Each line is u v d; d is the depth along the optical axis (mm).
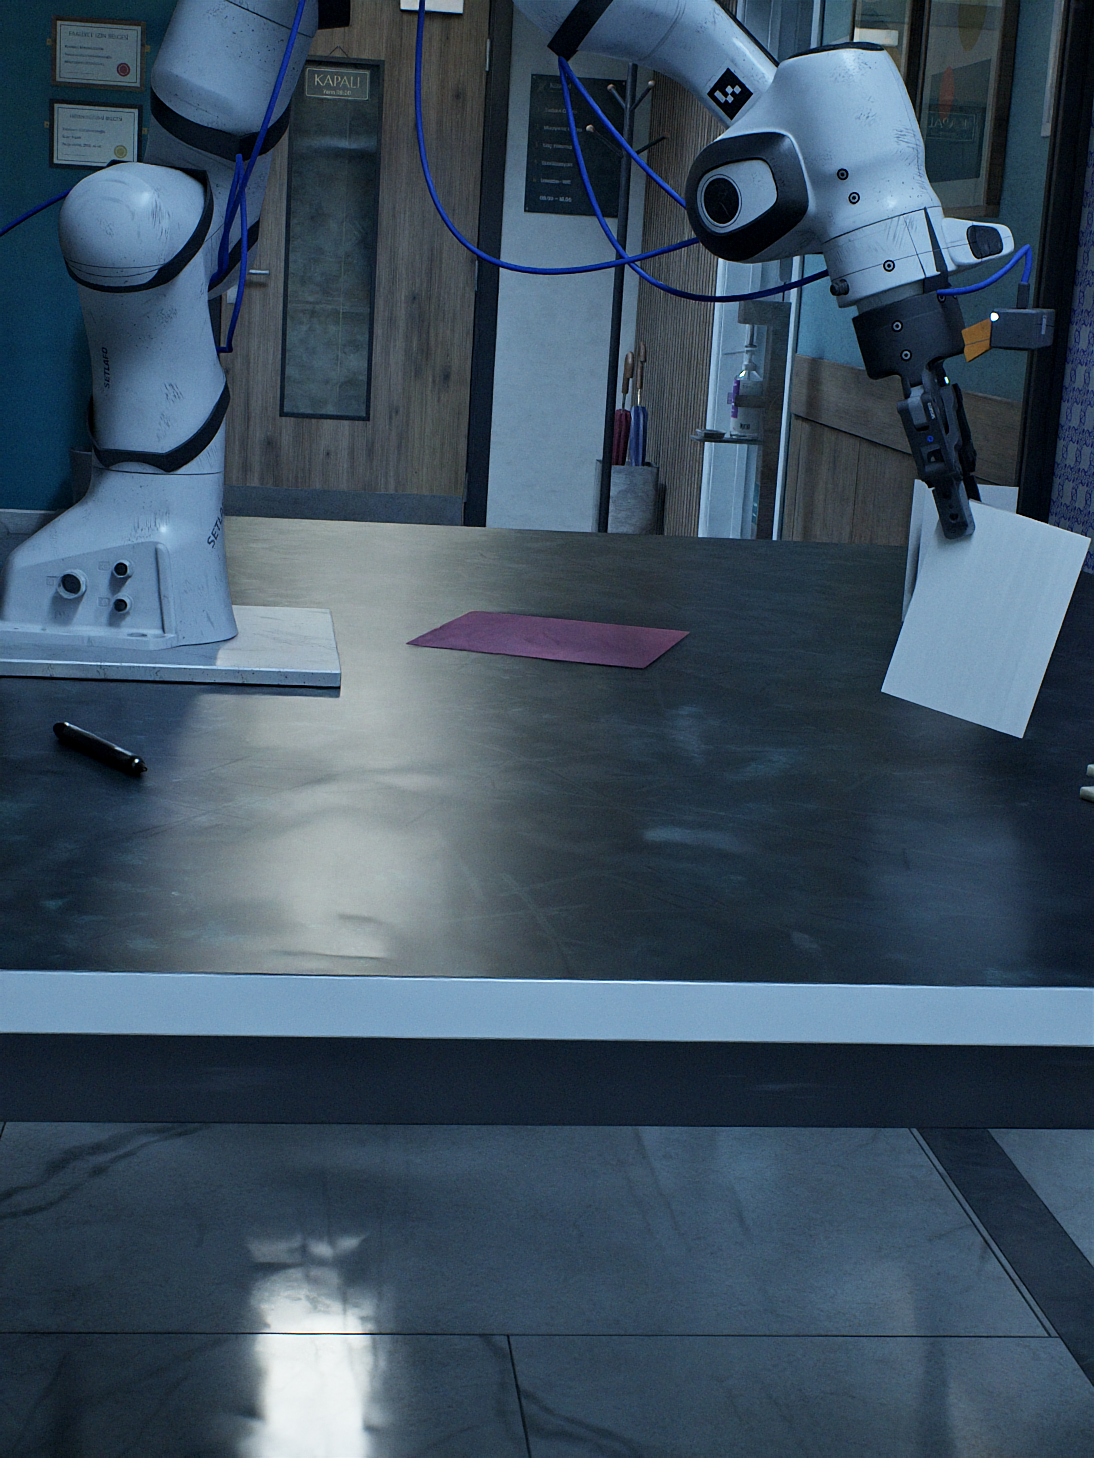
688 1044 1109
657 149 7996
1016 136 3935
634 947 1138
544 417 8424
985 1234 2661
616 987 1087
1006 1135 2977
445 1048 1093
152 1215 2576
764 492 5465
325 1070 1088
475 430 8396
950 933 1196
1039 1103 1140
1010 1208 2741
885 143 1507
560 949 1127
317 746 1553
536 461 8457
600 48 1659
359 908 1177
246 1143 2798
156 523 1812
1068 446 2866
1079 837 1425
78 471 7969
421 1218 2611
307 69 8047
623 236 6955
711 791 1490
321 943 1113
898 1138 2944
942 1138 2953
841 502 5095
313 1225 2575
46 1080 1071
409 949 1112
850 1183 2788
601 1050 1104
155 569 1810
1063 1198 2781
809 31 8214
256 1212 2601
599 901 1216
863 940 1174
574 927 1166
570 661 1945
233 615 1889
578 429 8448
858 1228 2657
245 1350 2275
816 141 1520
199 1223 2562
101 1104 1077
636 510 7497
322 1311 2368
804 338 5556
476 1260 2511
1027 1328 2427
